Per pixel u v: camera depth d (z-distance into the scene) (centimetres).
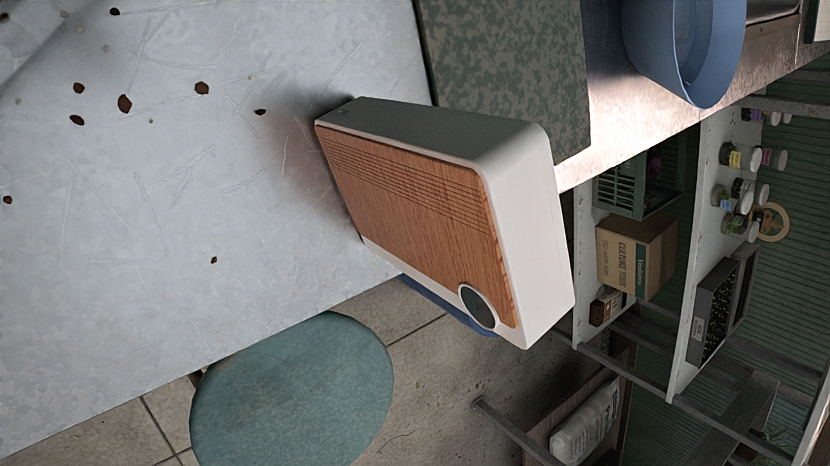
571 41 32.2
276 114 22.3
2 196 16.3
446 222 16.8
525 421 208.7
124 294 20.1
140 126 18.9
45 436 19.1
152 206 20.0
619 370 161.5
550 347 202.9
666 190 158.4
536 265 15.9
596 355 169.6
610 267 163.6
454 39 26.5
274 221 23.6
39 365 18.4
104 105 17.8
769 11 55.3
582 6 32.6
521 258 15.4
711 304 125.7
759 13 53.4
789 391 156.4
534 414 211.5
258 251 23.5
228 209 22.1
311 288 25.8
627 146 40.2
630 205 143.6
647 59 34.4
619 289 164.3
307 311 26.0
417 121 18.0
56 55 16.3
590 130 35.8
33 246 17.4
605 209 152.4
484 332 114.3
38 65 16.0
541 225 15.5
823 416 108.7
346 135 20.1
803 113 87.8
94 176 18.2
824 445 144.9
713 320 134.3
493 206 14.1
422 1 24.7
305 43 22.2
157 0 17.9
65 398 19.4
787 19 59.0
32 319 17.9
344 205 25.7
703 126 108.6
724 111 111.6
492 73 28.7
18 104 15.9
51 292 18.2
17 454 91.6
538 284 16.3
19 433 18.4
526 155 14.3
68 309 18.7
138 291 20.4
